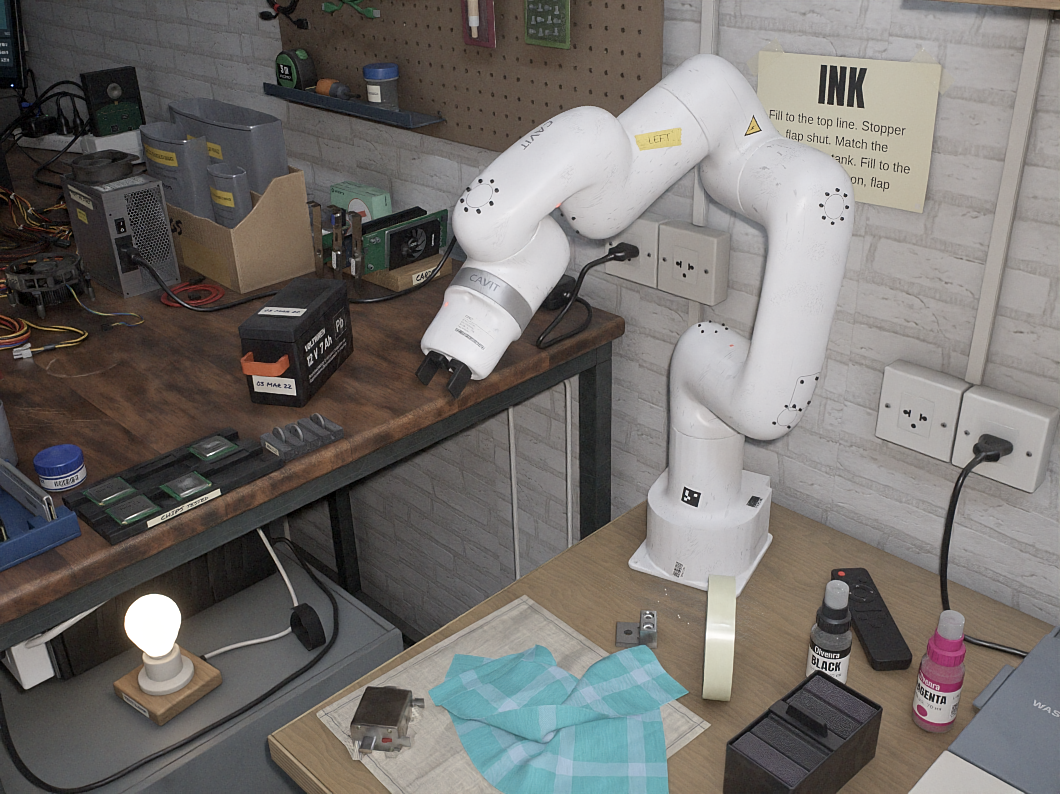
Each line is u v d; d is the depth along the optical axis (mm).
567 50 1272
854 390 1173
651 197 945
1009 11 921
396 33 1490
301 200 1498
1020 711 805
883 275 1098
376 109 1482
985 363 1045
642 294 1354
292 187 1481
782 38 1086
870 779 913
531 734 944
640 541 1235
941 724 948
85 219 1482
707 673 945
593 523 1501
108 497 994
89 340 1352
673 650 1066
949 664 920
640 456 1464
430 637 1095
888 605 1119
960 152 995
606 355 1389
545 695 988
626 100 1234
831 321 962
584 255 1405
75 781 1145
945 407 1066
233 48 1856
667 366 1367
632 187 921
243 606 1404
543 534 1695
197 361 1286
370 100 1501
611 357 1437
